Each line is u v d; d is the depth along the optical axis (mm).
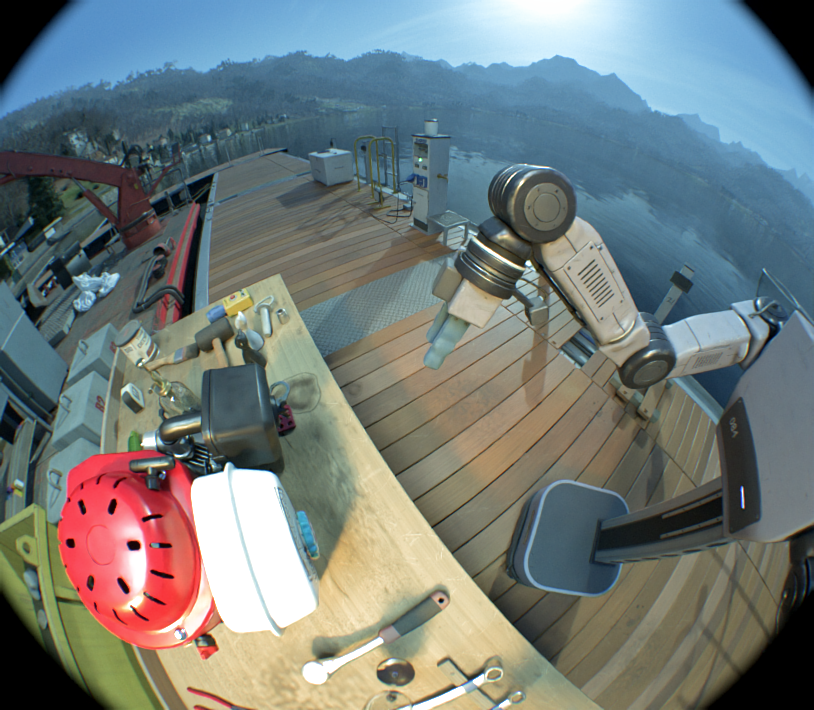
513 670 186
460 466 1179
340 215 3212
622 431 1211
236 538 166
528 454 1195
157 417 488
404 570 326
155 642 68
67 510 85
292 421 498
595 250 218
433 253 2464
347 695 164
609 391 1400
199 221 5217
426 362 323
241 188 5091
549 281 282
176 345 654
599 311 259
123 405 499
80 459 665
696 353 258
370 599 292
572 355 1729
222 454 251
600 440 1196
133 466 169
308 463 449
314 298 2046
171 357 598
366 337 1753
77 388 947
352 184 4231
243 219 3488
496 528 968
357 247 2581
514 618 675
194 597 126
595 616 591
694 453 1010
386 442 1274
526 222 201
